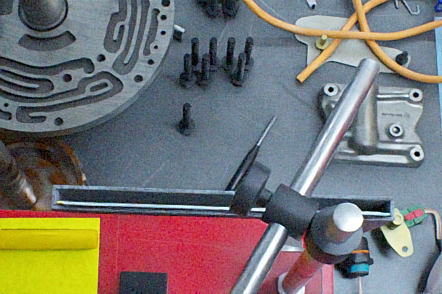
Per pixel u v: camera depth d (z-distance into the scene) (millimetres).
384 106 841
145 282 514
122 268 536
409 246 787
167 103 851
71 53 752
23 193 728
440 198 830
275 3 891
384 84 866
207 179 828
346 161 828
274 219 344
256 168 346
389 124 835
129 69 755
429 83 868
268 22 864
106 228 544
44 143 786
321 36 868
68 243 525
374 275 803
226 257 541
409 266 807
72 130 738
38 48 759
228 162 834
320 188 829
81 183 747
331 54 872
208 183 826
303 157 838
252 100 856
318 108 855
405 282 802
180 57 868
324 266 541
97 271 533
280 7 890
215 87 859
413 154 822
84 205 546
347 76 868
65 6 766
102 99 745
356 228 314
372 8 893
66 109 735
